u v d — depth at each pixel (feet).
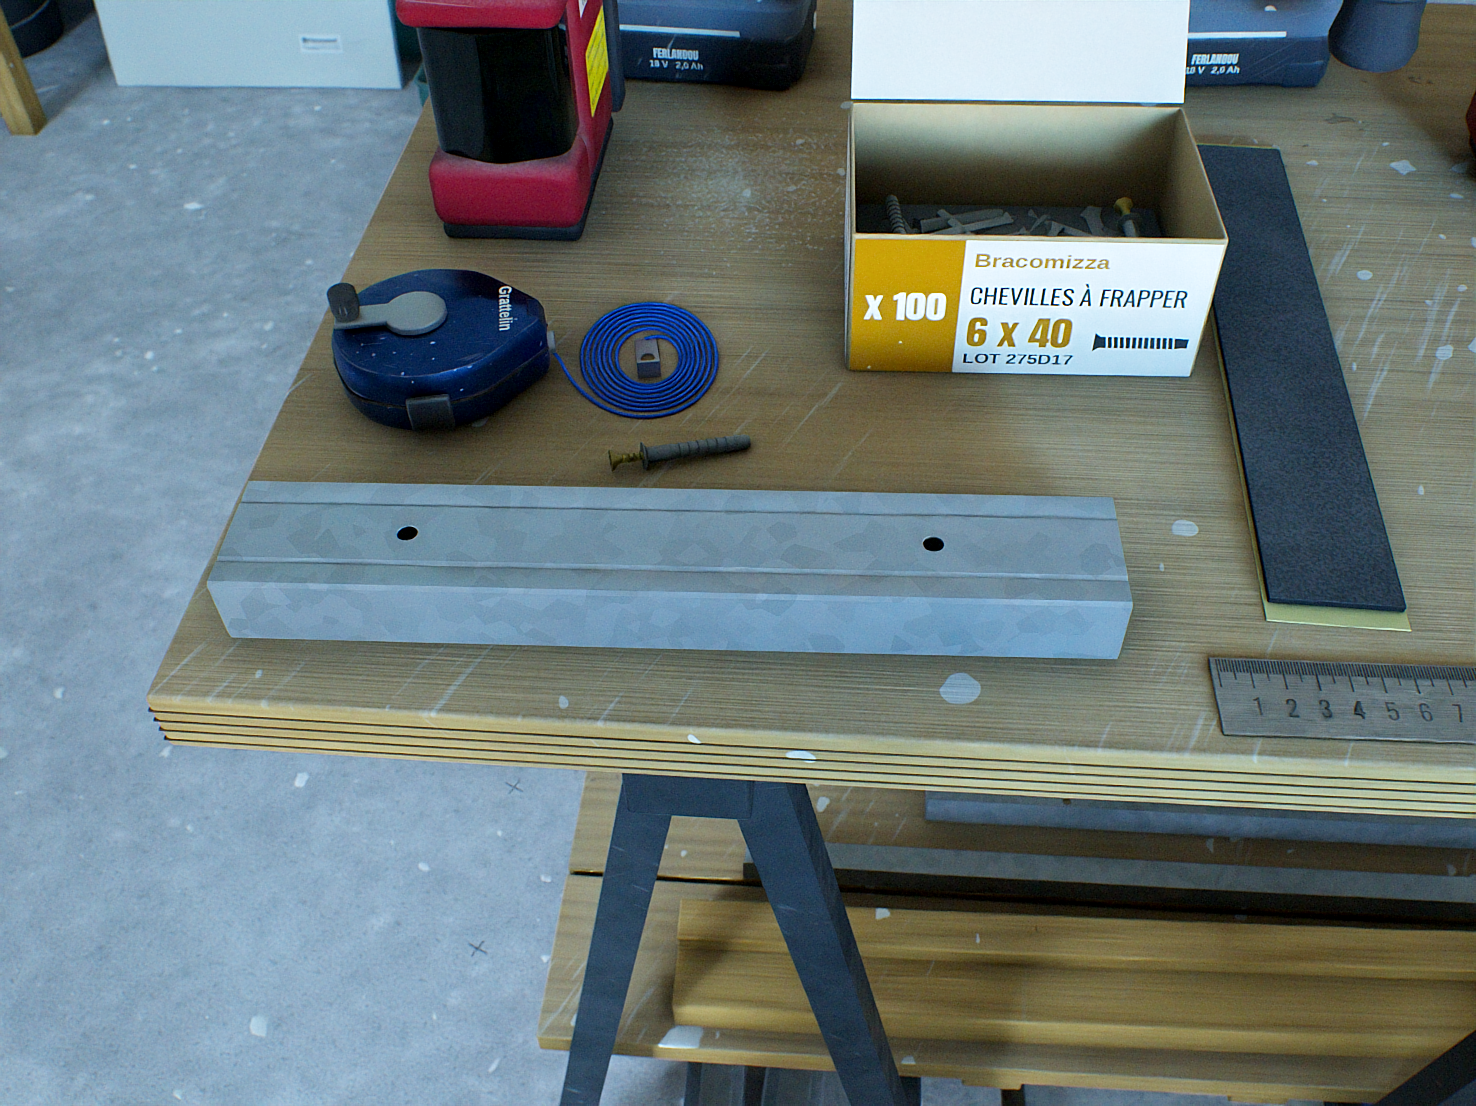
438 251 1.982
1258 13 2.164
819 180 2.091
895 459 1.667
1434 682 1.418
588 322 1.861
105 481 5.386
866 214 1.917
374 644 1.484
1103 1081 2.984
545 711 1.419
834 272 1.929
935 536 1.455
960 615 1.409
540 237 1.983
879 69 1.827
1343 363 1.777
